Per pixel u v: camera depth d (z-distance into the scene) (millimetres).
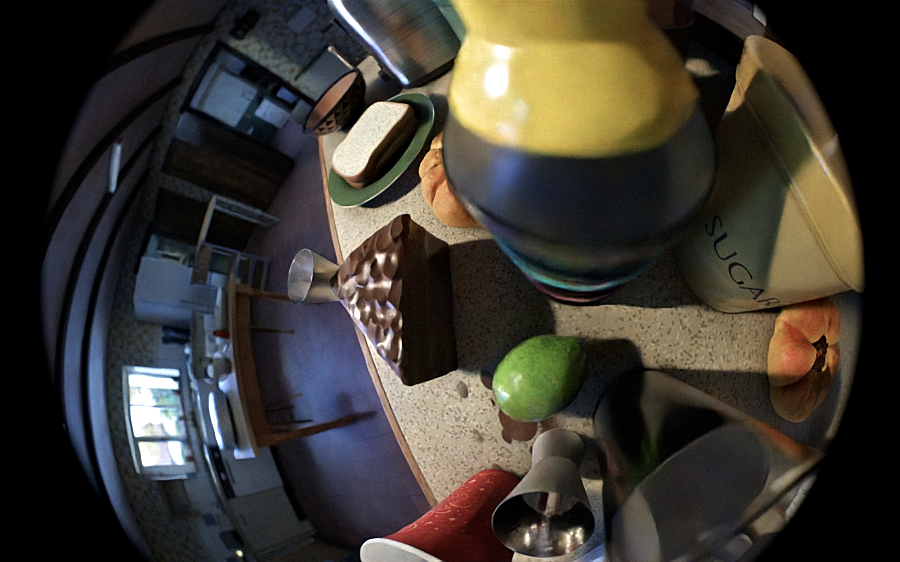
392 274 136
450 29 192
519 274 170
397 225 145
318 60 1792
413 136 232
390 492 1180
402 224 144
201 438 1408
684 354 105
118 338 888
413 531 75
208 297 2100
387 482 1204
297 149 2954
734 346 84
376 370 217
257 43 1164
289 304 2048
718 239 65
